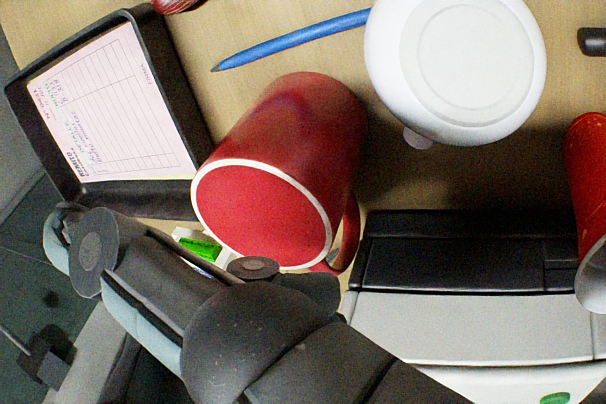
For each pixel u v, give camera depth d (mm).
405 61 143
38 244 885
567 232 215
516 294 202
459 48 136
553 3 147
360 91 233
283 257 214
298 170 171
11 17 259
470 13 128
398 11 138
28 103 329
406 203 285
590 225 136
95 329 566
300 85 218
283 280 112
